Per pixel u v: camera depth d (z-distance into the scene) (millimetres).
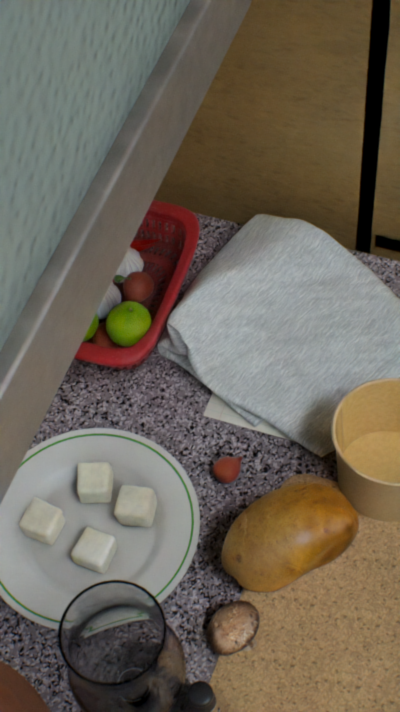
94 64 308
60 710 940
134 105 344
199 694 855
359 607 967
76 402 1102
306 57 1037
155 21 344
